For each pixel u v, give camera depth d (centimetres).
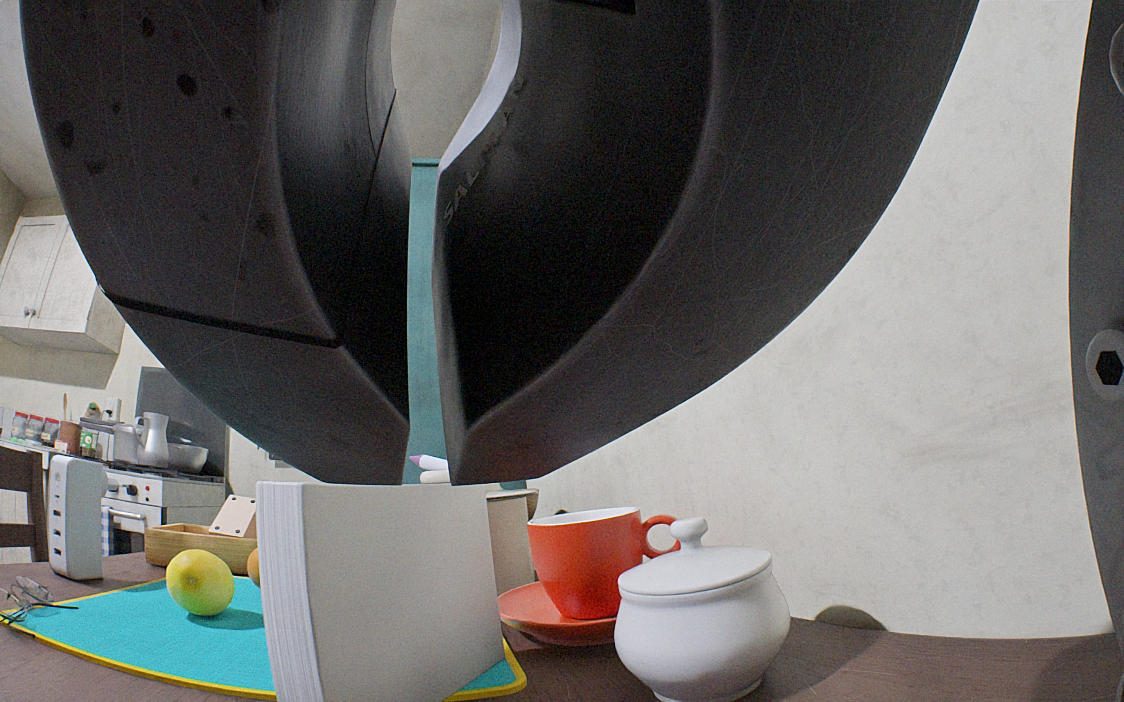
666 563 18.3
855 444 20.4
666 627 15.0
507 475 6.1
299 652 11.9
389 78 8.1
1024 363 11.7
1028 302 11.7
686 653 13.8
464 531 23.4
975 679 7.3
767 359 28.3
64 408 128.3
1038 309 11.3
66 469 25.1
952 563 13.0
